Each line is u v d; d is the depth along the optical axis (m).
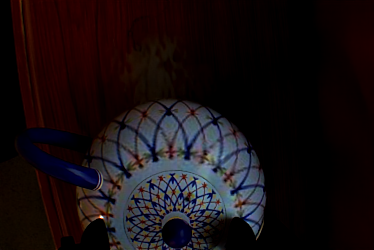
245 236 0.189
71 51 0.290
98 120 0.307
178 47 0.314
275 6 0.329
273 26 0.333
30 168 0.788
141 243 0.198
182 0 0.307
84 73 0.296
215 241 0.212
